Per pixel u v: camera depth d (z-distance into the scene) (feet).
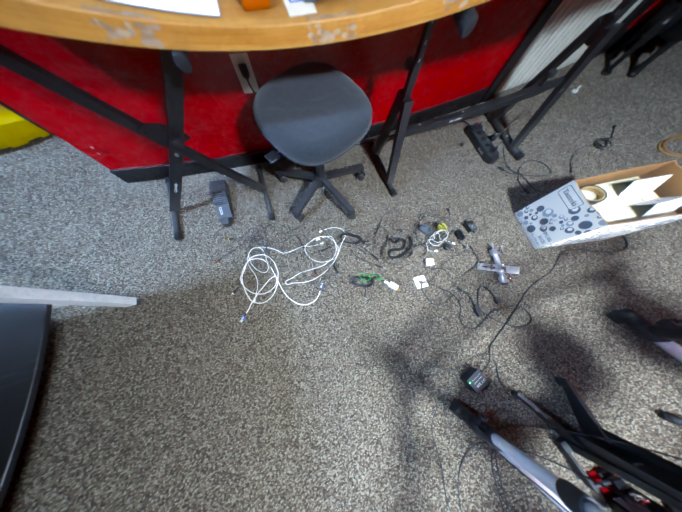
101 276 3.301
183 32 1.642
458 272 3.553
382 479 2.650
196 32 1.649
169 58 2.048
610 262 3.706
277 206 3.840
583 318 3.392
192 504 2.557
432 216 3.887
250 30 1.684
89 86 2.784
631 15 4.721
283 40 1.761
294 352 3.029
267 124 2.431
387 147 4.423
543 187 4.177
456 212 3.954
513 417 2.924
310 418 2.789
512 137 4.570
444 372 3.036
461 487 2.680
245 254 3.500
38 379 2.270
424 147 4.454
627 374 3.182
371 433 2.769
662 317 3.452
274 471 2.631
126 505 2.566
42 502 2.596
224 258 3.462
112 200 3.711
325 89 2.647
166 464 2.647
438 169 4.277
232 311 3.187
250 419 2.769
